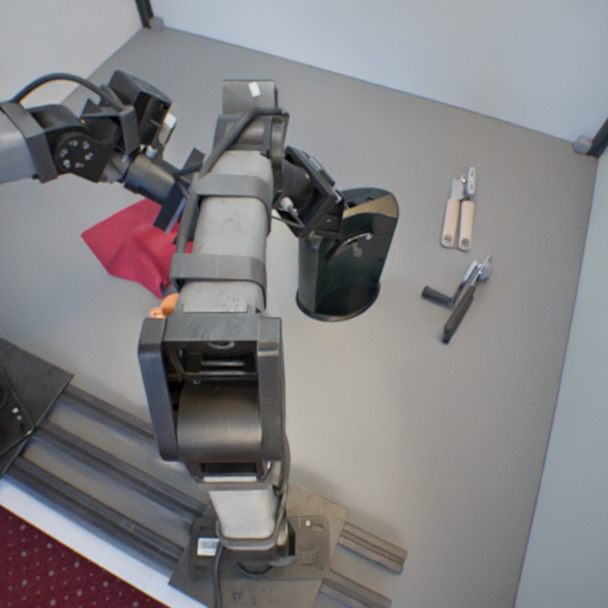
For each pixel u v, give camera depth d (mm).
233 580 596
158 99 526
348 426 728
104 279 864
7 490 685
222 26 1190
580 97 950
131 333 809
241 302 288
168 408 289
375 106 1099
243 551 494
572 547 533
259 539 456
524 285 855
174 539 652
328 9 1032
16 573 1242
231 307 286
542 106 1004
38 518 666
